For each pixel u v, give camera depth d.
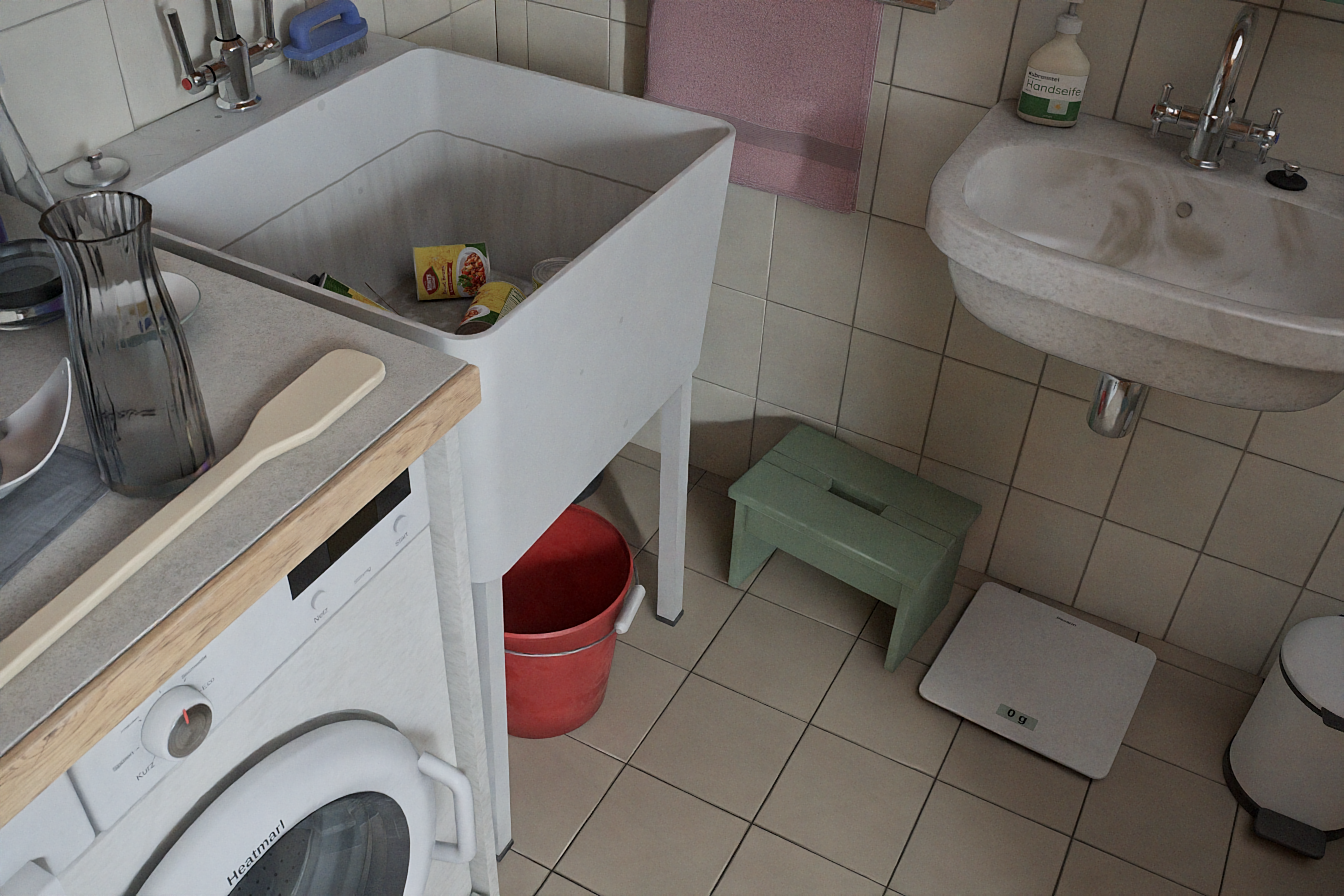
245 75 1.438
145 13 1.371
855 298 1.936
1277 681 1.664
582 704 1.789
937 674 1.908
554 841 1.679
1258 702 1.722
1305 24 1.420
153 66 1.406
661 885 1.633
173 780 0.896
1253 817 1.749
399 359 1.000
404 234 1.725
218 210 1.406
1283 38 1.439
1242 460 1.765
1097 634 1.986
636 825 1.704
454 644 1.218
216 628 0.805
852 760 1.804
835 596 2.066
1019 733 1.823
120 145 1.375
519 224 1.712
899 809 1.740
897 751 1.820
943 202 1.382
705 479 2.290
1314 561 1.796
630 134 1.551
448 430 0.987
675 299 1.487
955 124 1.698
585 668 1.724
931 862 1.675
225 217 1.419
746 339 2.088
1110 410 1.525
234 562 0.813
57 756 0.710
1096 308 1.292
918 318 1.900
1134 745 1.843
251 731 0.964
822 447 2.024
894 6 1.577
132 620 0.769
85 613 0.768
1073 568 2.018
